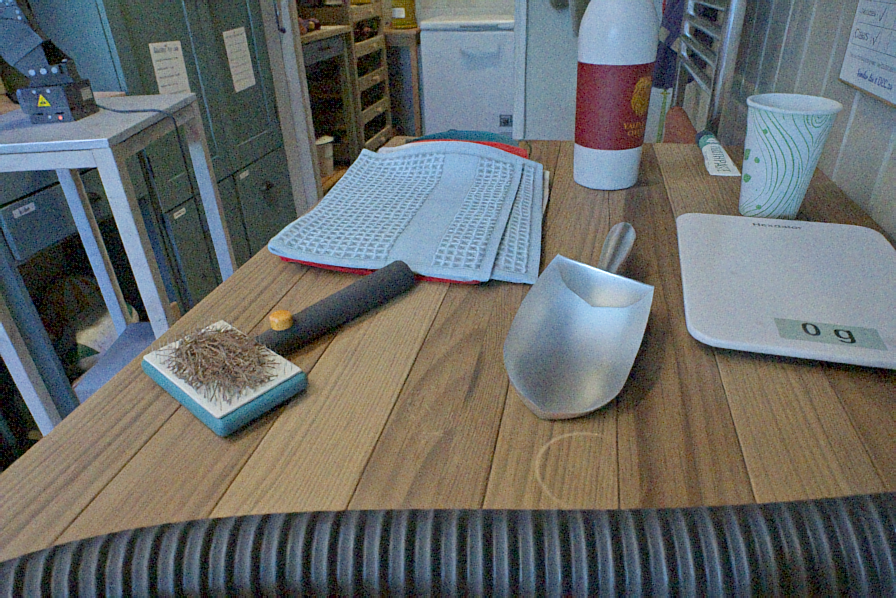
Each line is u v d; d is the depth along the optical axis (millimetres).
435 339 397
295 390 341
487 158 642
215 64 1996
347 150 3553
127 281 1945
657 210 590
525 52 2103
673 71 1492
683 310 419
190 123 1323
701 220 518
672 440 306
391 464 298
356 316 427
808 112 487
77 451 312
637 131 615
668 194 631
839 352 338
